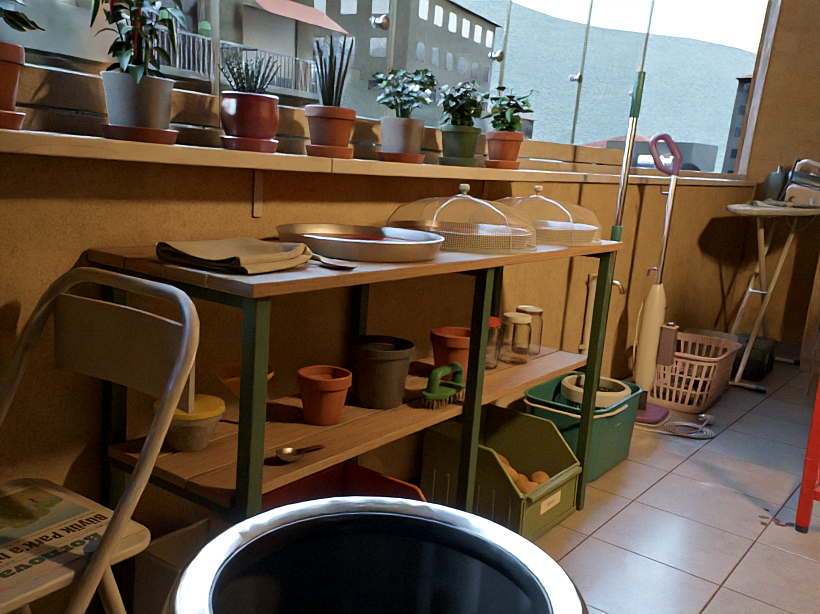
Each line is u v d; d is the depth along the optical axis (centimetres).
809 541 232.5
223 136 149.2
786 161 465.3
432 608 84.2
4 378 123.9
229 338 164.0
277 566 80.3
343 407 168.7
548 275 281.4
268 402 168.7
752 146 474.4
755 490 265.6
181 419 134.7
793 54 458.4
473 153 209.7
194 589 65.1
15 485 123.5
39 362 132.3
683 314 416.9
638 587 197.4
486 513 212.5
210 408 138.6
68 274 123.7
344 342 194.8
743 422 338.0
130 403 147.6
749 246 481.0
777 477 279.0
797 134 460.9
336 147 166.1
